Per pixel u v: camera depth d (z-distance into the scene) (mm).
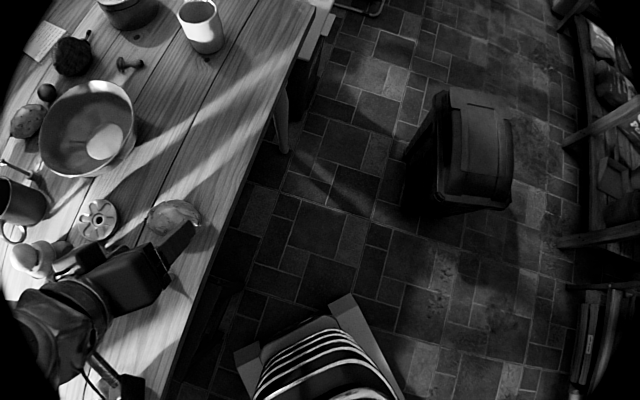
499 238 1377
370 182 1394
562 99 1652
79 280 218
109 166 487
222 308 1045
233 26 656
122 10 574
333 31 1615
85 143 545
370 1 1708
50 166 461
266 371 837
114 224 497
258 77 624
